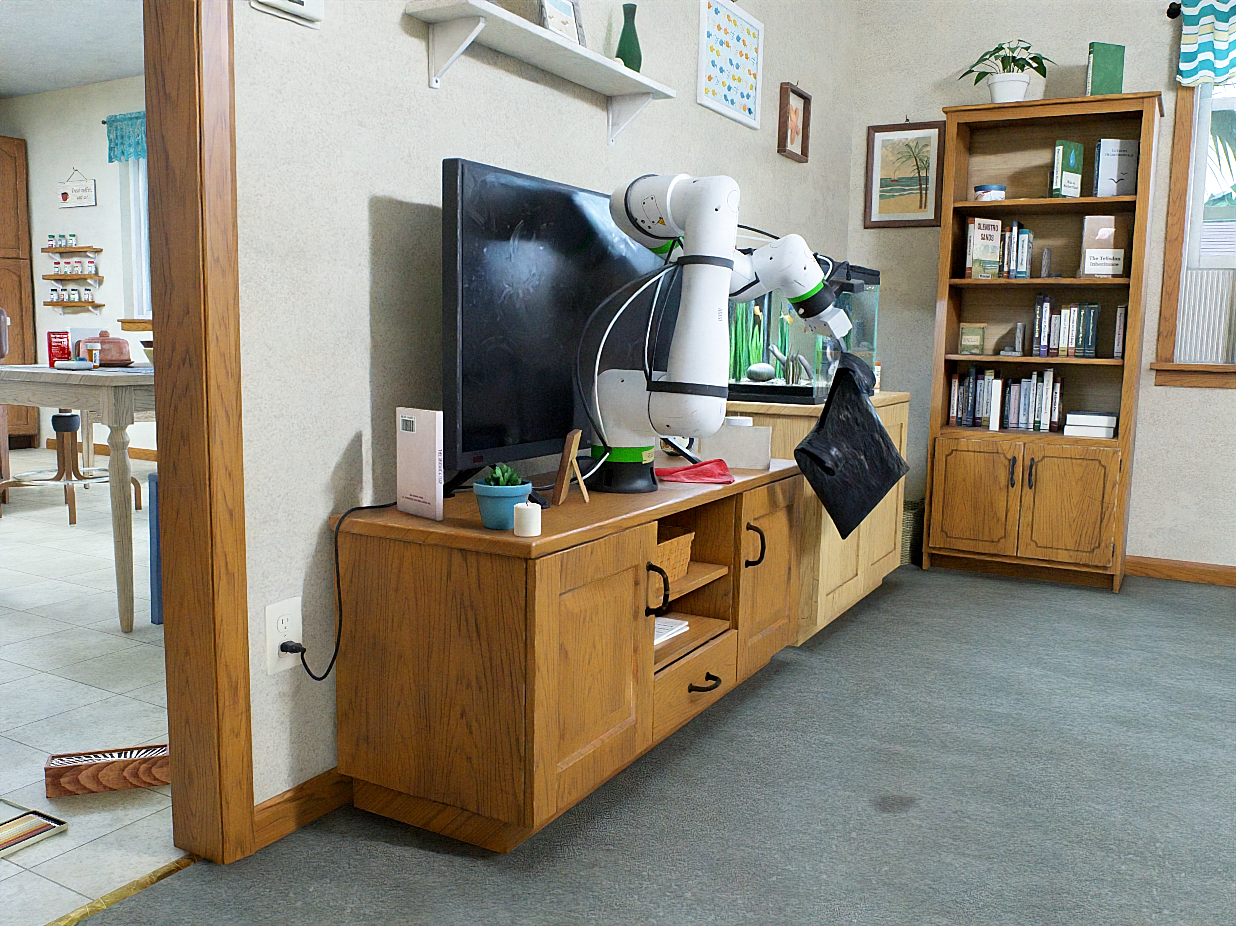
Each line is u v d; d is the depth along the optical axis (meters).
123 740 2.243
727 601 2.473
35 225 7.186
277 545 1.790
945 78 4.189
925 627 3.252
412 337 2.053
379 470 2.001
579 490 2.211
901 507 3.742
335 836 1.843
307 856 1.770
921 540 4.243
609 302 2.344
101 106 6.718
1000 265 4.005
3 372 3.131
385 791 1.915
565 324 2.190
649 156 2.845
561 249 2.153
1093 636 3.181
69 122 6.894
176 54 1.585
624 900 1.654
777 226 3.720
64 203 6.981
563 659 1.785
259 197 1.695
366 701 1.887
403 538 1.788
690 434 2.086
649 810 1.971
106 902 1.605
